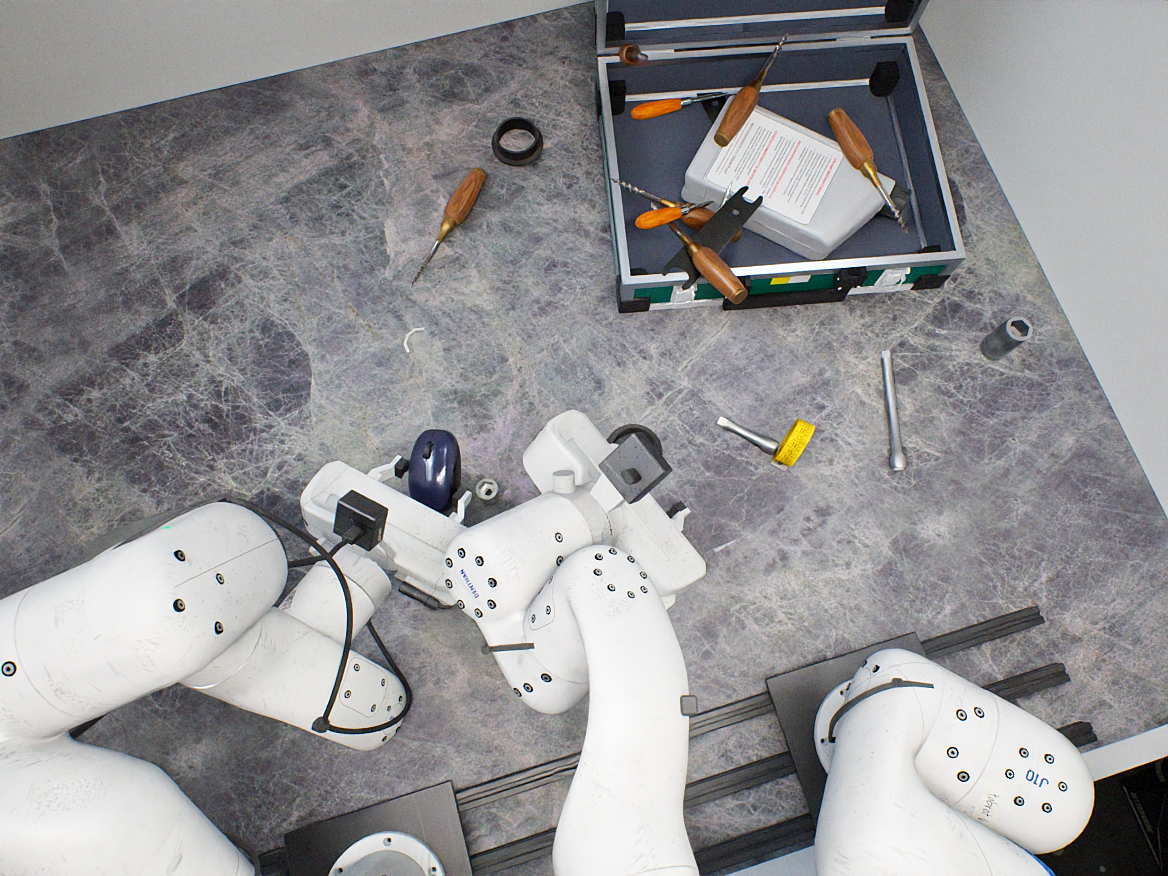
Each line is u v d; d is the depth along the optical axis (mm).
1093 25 842
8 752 418
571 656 532
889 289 1003
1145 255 859
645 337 988
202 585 454
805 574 910
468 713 864
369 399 961
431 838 806
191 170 1046
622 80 1036
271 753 851
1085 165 904
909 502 934
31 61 961
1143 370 905
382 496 825
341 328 987
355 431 950
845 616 897
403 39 1094
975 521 929
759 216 973
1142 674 884
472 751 854
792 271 929
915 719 535
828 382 974
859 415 963
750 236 1017
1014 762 537
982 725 546
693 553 712
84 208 1028
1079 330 986
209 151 1054
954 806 550
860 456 949
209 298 996
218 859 466
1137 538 926
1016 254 1026
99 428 948
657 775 468
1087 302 960
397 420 955
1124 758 862
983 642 872
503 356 979
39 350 974
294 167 1049
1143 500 938
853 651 862
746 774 831
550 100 1082
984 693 572
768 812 840
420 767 849
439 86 1086
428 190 1042
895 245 1015
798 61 1034
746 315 998
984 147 1062
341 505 713
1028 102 963
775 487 937
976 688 574
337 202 1035
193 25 980
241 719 860
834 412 964
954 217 951
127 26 955
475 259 1015
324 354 977
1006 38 968
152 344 978
